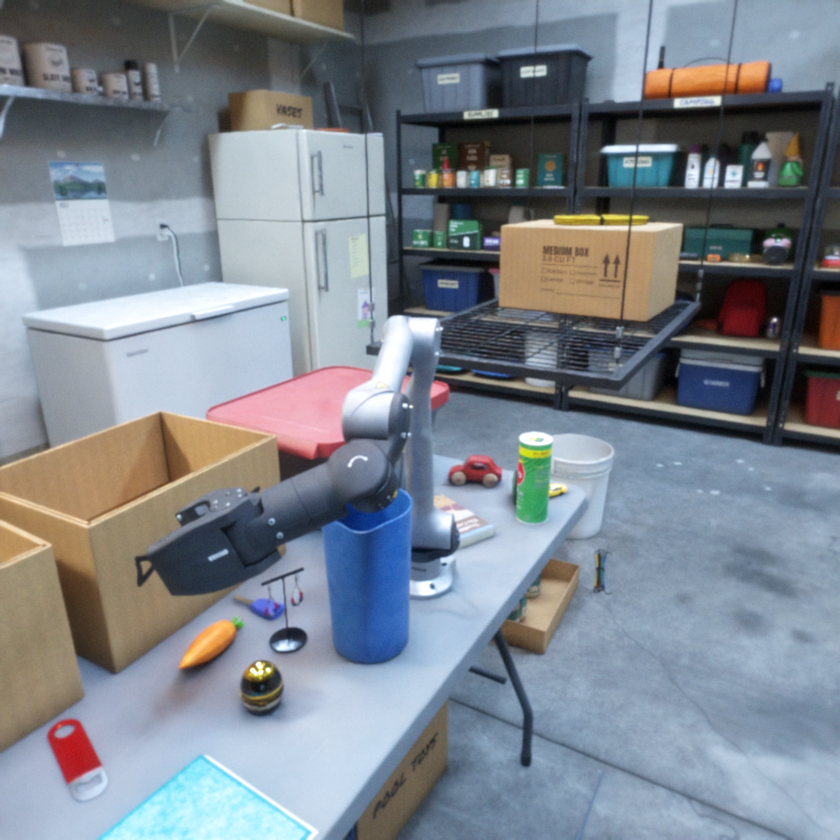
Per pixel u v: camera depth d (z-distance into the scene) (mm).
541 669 2032
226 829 726
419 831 1529
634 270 2246
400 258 4552
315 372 1676
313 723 872
